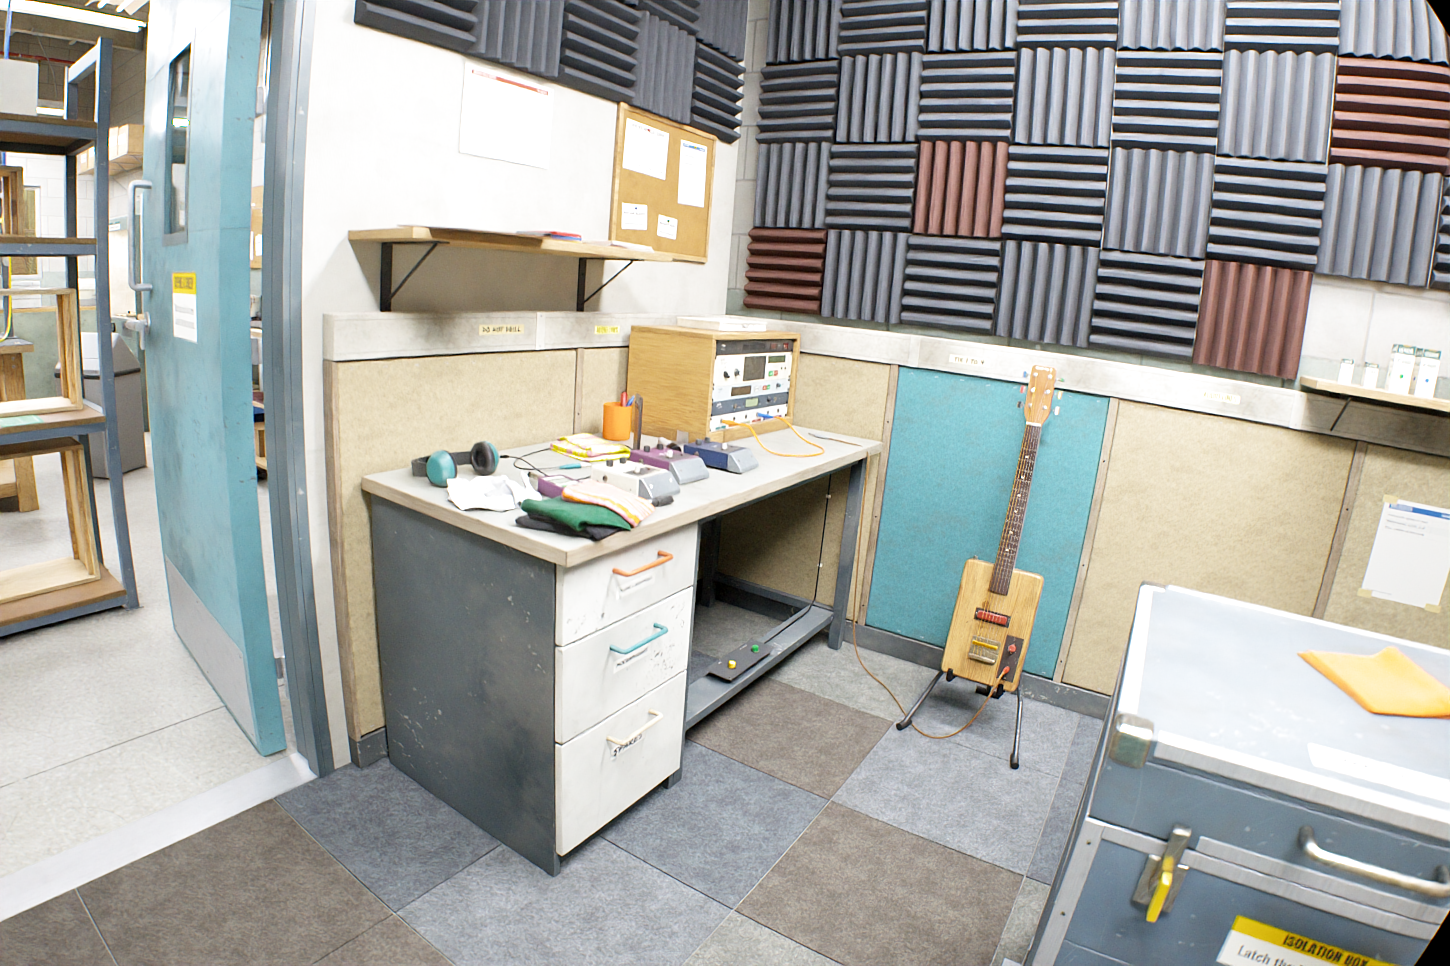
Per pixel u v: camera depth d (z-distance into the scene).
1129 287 1.986
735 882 1.484
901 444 2.447
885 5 2.217
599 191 2.119
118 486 2.261
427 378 1.713
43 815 1.359
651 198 2.301
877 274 2.427
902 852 1.594
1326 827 0.605
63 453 2.384
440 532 1.468
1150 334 1.963
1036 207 2.100
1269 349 1.789
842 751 1.992
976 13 2.060
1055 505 2.191
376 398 1.607
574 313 2.070
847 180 2.401
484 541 1.390
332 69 1.378
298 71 1.310
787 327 2.607
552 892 1.412
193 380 1.645
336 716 1.694
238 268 1.454
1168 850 0.685
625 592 1.447
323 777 1.668
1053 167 2.028
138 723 1.746
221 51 1.340
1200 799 0.676
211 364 1.520
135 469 4.032
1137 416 2.017
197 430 1.665
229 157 1.381
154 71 1.767
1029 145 2.094
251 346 1.513
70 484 2.401
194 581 1.903
